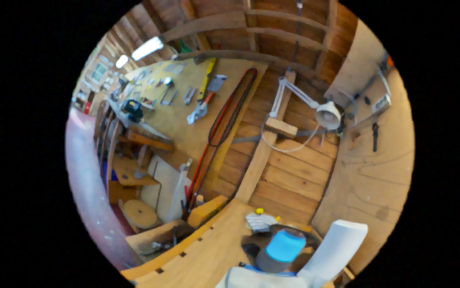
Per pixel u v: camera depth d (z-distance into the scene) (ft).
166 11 1.266
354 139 1.802
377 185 0.682
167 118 3.426
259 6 1.360
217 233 1.054
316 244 0.789
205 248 0.731
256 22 2.031
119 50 2.853
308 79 2.969
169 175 3.329
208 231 1.024
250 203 2.824
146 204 2.955
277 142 3.000
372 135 1.022
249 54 3.073
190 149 3.018
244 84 3.107
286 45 2.556
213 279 0.378
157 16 1.349
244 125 3.253
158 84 3.956
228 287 0.305
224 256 0.707
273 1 1.007
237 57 3.401
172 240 1.562
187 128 3.166
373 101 1.019
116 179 2.602
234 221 1.495
